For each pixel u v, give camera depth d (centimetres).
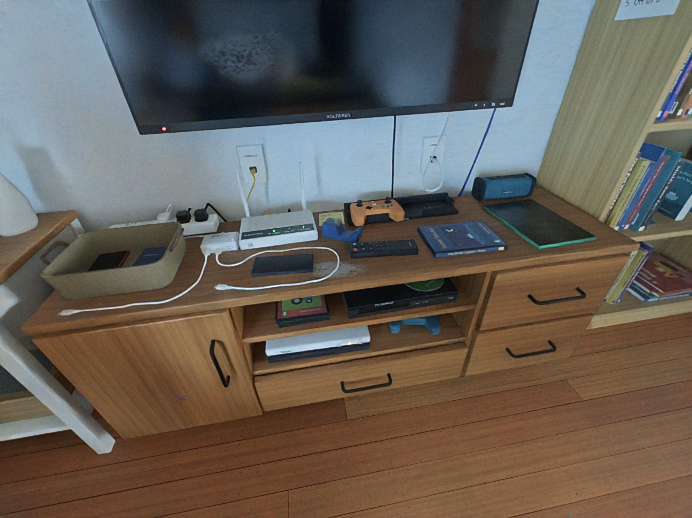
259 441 96.4
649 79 75.0
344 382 91.1
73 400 83.7
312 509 82.0
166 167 92.7
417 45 73.7
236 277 74.2
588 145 92.6
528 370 113.0
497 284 77.9
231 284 72.1
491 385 108.8
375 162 102.4
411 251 78.3
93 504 84.7
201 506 83.5
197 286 72.0
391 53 73.8
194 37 66.2
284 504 83.2
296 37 69.0
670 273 131.4
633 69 78.2
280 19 66.8
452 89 80.6
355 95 77.6
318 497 84.1
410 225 91.2
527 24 75.0
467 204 100.9
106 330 66.1
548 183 109.1
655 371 110.8
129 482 88.7
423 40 73.3
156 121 73.8
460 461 89.9
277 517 80.9
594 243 80.2
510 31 75.2
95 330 65.8
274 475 88.8
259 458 92.5
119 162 89.8
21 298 73.4
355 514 80.9
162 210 99.8
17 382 86.6
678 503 80.2
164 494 86.0
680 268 133.8
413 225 91.2
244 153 92.9
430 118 97.2
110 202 95.8
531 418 99.1
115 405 80.3
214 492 86.0
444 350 91.1
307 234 84.1
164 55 67.0
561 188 104.0
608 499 81.4
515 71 80.6
